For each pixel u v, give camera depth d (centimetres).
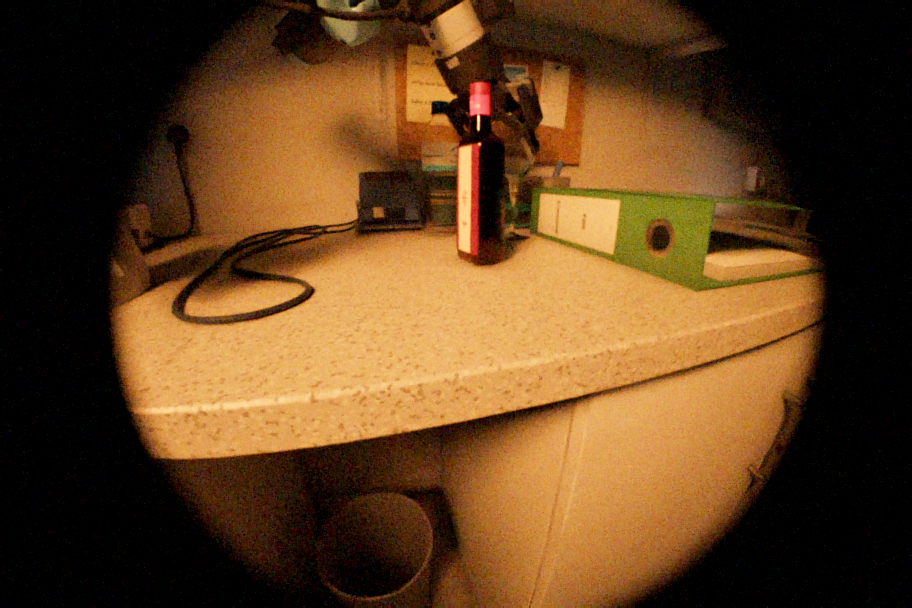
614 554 30.0
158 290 25.4
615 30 63.6
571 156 74.0
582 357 16.3
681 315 20.6
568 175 77.2
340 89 58.0
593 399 20.2
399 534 71.7
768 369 27.2
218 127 53.7
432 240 47.6
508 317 20.4
